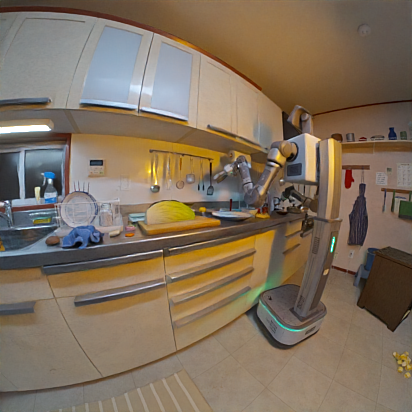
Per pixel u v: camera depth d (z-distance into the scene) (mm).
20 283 238
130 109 596
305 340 739
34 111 329
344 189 1540
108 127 700
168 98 705
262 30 612
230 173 967
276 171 729
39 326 263
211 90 861
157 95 664
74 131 640
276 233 1082
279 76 1111
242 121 1079
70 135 648
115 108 551
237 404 401
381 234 1162
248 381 525
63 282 336
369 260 1137
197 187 1308
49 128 470
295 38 612
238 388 489
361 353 484
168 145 1086
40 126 413
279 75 1096
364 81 747
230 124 1008
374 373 318
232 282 844
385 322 615
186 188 1245
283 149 676
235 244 803
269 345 758
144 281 521
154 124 754
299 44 658
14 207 483
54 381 247
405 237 907
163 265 564
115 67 487
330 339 686
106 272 430
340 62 677
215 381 536
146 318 538
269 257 1074
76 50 329
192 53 703
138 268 502
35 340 242
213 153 1355
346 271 1526
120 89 542
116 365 450
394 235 1023
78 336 356
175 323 618
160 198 1121
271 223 954
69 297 347
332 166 576
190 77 746
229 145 1174
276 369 574
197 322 724
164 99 693
